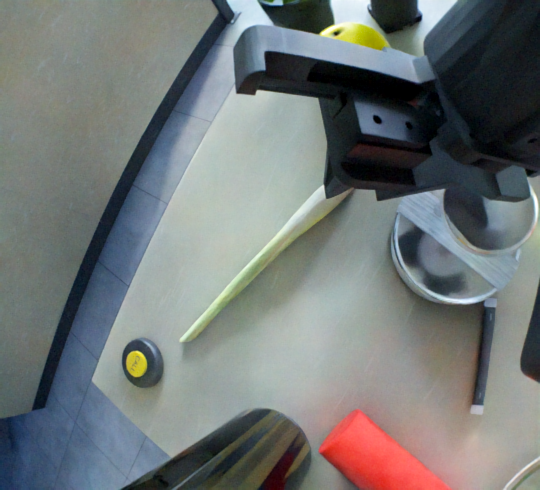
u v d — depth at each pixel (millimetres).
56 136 1001
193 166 407
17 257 1057
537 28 53
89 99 1043
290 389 323
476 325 272
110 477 1251
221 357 354
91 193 1250
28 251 1092
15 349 1185
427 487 223
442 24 80
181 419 360
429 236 258
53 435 1415
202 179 399
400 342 294
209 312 353
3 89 764
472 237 163
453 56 76
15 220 995
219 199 386
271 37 73
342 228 331
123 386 396
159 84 1279
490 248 159
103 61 1010
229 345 353
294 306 336
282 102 378
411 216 263
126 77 1127
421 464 245
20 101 830
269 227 358
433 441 267
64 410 1402
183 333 376
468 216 166
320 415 308
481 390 254
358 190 331
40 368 1349
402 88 94
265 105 385
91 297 1422
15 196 960
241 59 75
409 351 290
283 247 335
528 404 241
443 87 83
